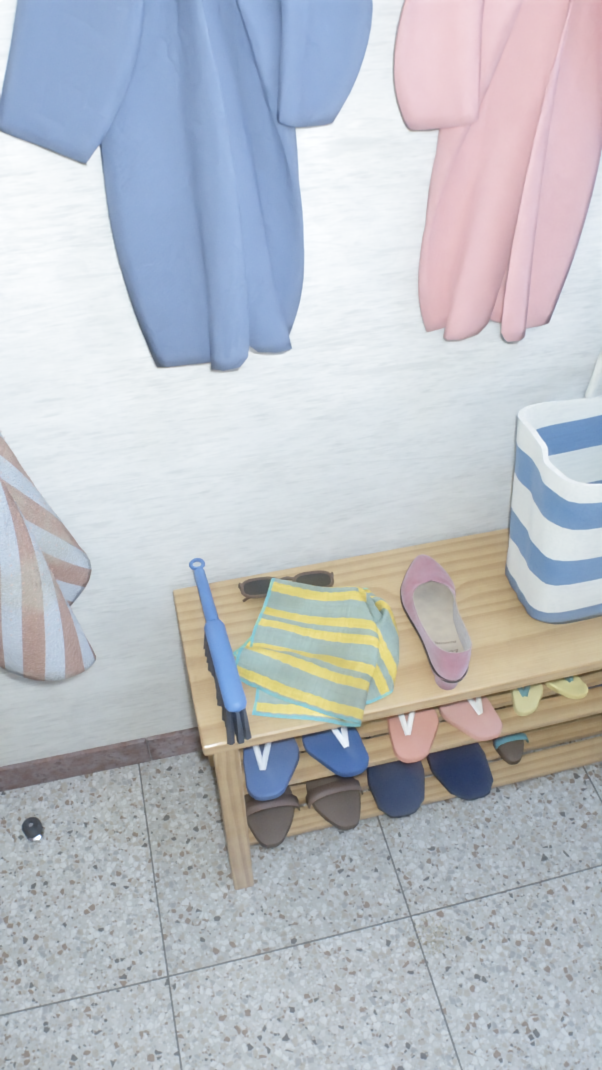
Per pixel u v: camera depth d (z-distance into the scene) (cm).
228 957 134.8
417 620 119.1
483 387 117.2
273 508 123.7
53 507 113.9
